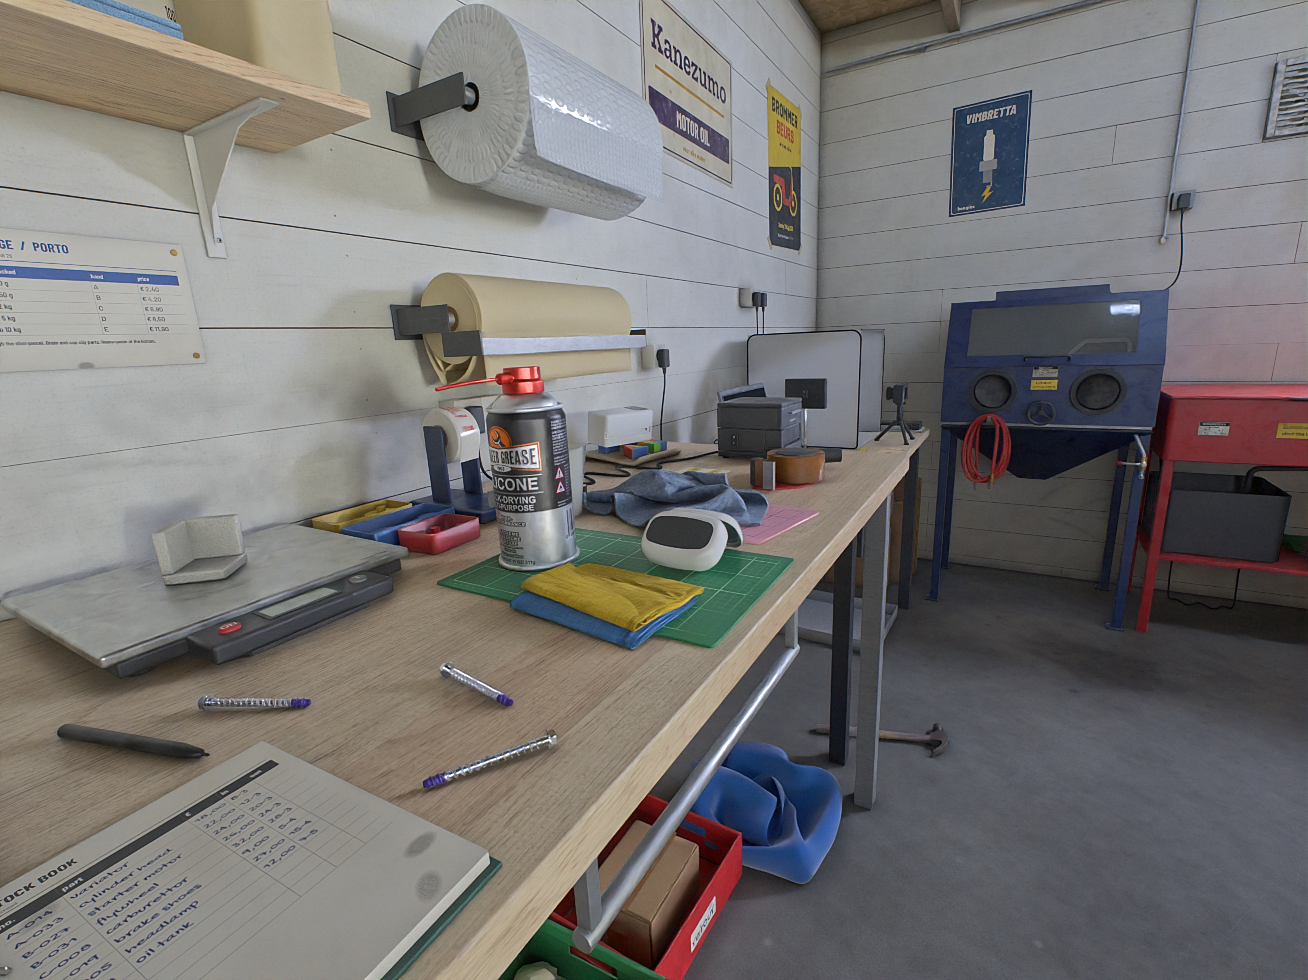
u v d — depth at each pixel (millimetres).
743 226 2258
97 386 710
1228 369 2386
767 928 1216
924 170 2755
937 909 1240
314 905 286
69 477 695
